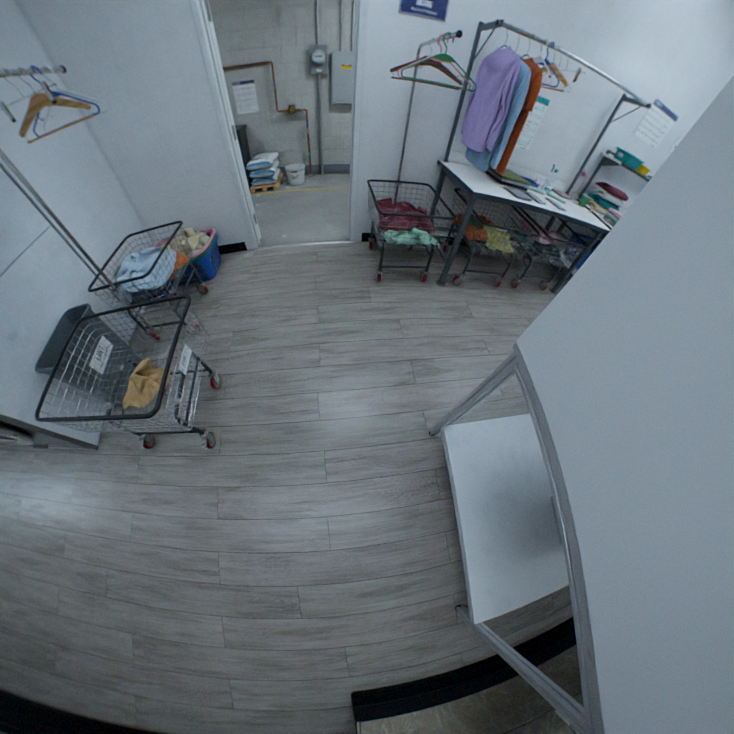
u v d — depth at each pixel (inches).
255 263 78.31
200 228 69.23
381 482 48.77
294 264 78.55
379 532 43.91
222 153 49.75
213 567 37.17
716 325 6.04
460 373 62.40
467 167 58.86
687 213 6.23
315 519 44.30
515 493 40.12
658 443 9.20
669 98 29.31
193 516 41.47
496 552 34.94
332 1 46.68
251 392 56.00
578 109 40.06
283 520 43.59
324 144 108.21
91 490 39.34
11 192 19.48
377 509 46.10
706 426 6.62
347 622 34.80
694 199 5.71
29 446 39.03
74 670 19.43
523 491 40.30
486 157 47.14
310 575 38.89
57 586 26.84
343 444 52.06
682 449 7.75
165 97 32.36
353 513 45.43
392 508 46.34
